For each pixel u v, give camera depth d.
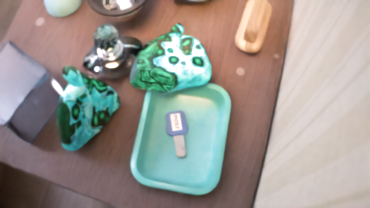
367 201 0.120
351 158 0.151
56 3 0.455
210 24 0.471
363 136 0.143
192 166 0.399
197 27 0.470
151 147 0.408
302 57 0.337
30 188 1.171
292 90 0.351
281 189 0.279
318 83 0.251
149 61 0.381
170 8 0.481
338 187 0.157
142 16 0.477
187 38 0.438
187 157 0.403
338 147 0.173
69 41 0.464
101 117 0.393
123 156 0.408
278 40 0.463
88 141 0.414
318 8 0.306
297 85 0.331
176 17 0.476
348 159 0.154
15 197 1.157
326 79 0.231
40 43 0.464
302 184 0.222
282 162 0.307
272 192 0.311
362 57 0.167
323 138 0.205
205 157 0.403
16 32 0.472
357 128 0.153
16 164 0.403
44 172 0.400
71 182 0.396
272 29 0.469
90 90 0.351
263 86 0.439
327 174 0.179
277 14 0.478
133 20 0.475
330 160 0.181
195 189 0.372
